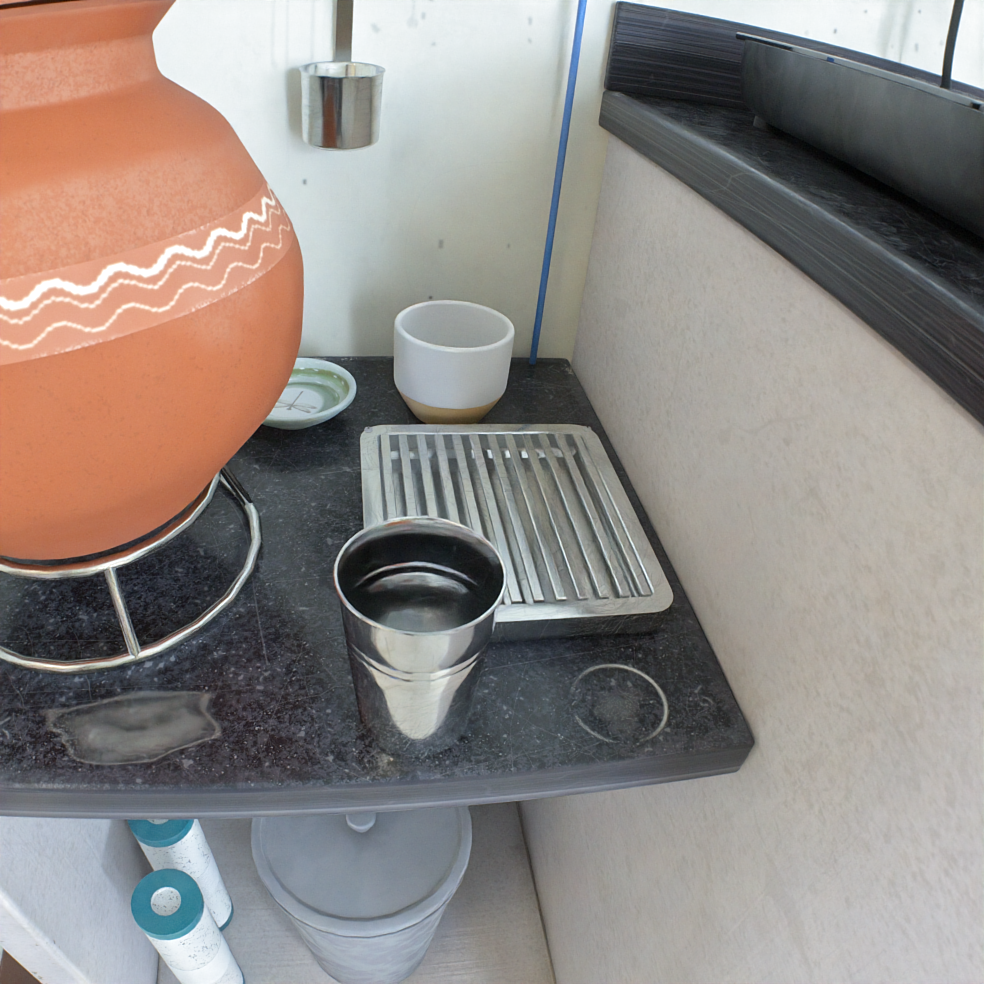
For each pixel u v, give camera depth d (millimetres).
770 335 354
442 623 365
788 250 316
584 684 389
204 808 326
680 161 418
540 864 838
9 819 435
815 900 312
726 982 390
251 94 503
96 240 236
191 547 440
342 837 617
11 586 395
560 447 526
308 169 546
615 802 587
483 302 643
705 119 471
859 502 291
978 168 256
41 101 228
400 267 611
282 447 531
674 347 466
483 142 556
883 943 261
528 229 607
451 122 542
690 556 453
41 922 457
